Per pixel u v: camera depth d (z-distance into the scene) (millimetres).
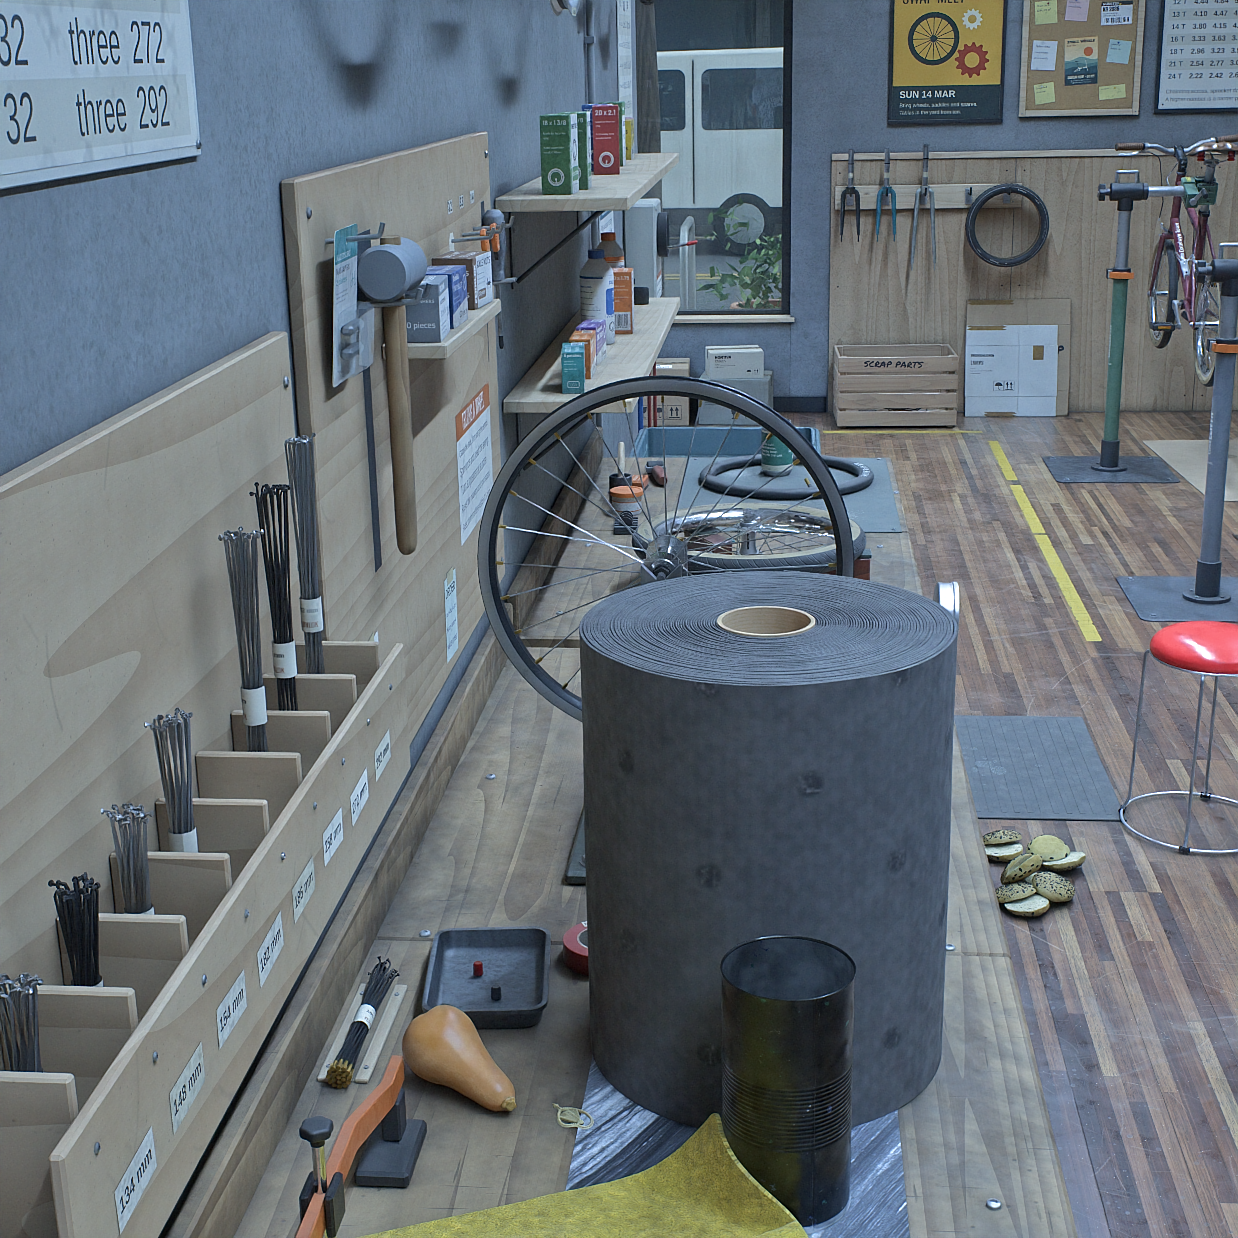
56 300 1078
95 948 1002
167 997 993
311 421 1600
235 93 1420
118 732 1141
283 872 1216
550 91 3256
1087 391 8810
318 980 1615
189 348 1317
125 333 1190
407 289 1733
